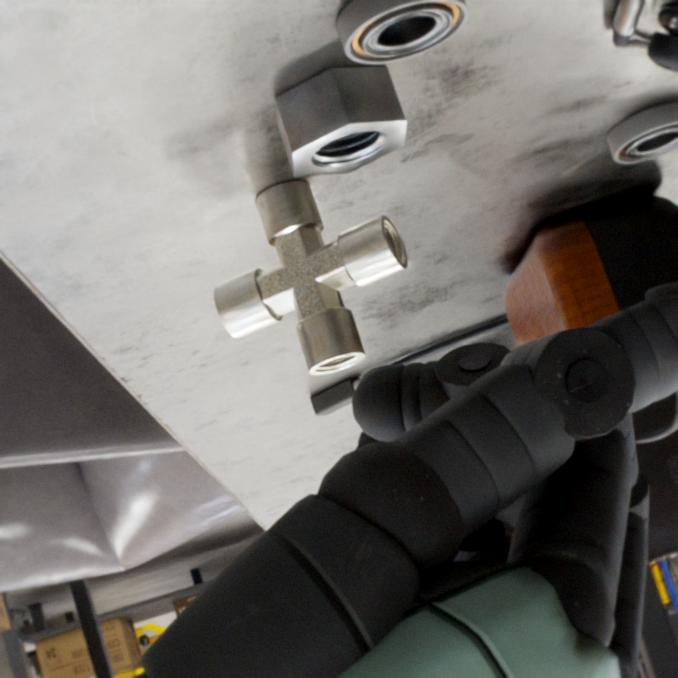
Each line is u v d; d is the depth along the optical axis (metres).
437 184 0.511
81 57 0.355
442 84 0.434
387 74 0.410
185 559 7.377
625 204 0.585
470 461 0.231
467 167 0.504
